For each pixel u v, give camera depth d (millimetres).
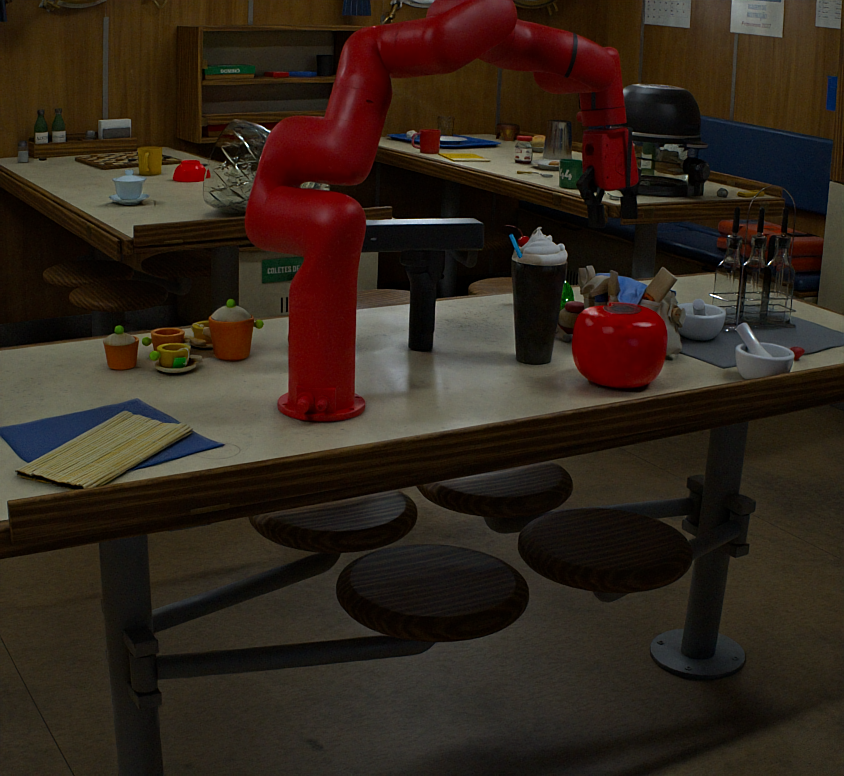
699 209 3845
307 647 1934
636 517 2218
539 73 2011
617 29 5514
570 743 2300
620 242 5110
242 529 3199
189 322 4935
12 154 4493
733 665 2562
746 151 4873
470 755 2257
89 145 4520
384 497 2276
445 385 1932
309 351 1736
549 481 2374
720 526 2425
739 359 1993
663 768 2217
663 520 3333
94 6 4477
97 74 4567
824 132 4549
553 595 2898
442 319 2317
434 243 2048
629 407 1772
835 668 2565
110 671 1915
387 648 1962
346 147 1693
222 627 2697
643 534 2150
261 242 1742
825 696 2454
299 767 2201
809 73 4562
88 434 1633
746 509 2435
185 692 2430
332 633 2693
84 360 2000
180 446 1637
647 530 2165
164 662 1870
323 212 1676
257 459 1606
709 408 1857
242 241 3126
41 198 3623
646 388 1951
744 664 2590
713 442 2456
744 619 2789
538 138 4906
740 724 2360
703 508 2506
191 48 4553
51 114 4524
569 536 2136
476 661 2596
